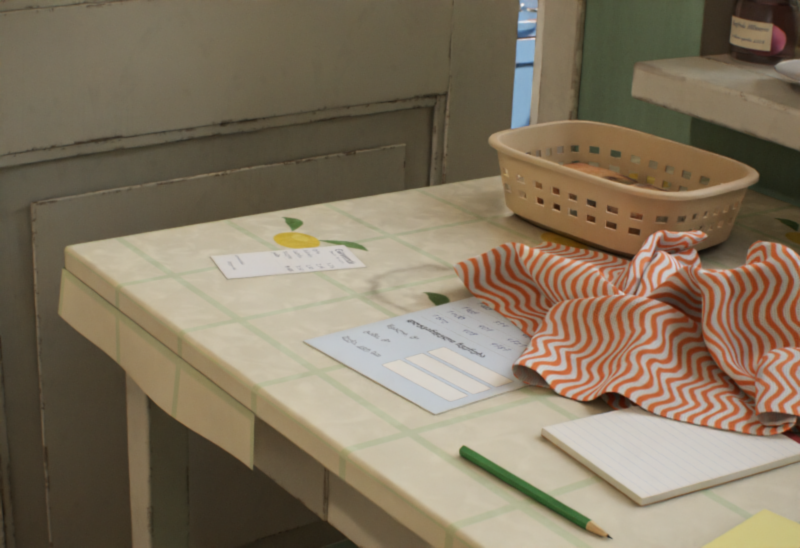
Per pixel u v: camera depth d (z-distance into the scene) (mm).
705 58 1531
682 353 1017
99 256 1207
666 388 974
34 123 1391
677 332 1024
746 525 804
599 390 971
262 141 1580
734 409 948
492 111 1753
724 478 868
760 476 879
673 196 1203
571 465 886
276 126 1572
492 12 1706
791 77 1380
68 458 1538
